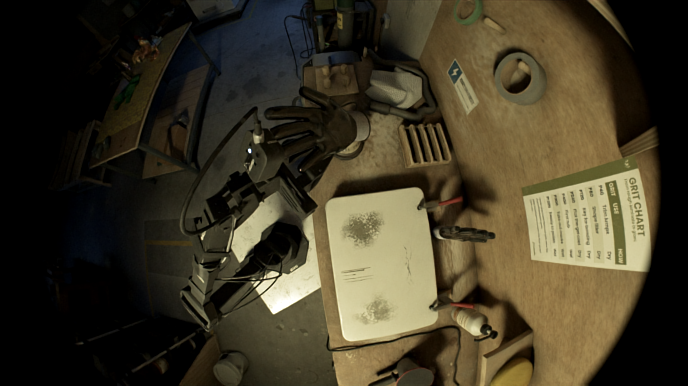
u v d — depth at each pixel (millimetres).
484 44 359
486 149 467
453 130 628
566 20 130
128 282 1217
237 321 1216
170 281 1272
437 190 610
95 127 1229
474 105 481
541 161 280
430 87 726
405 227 525
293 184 267
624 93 82
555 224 247
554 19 151
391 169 630
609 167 129
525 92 250
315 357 1149
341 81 713
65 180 930
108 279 1128
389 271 494
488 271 471
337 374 447
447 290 506
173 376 630
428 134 643
